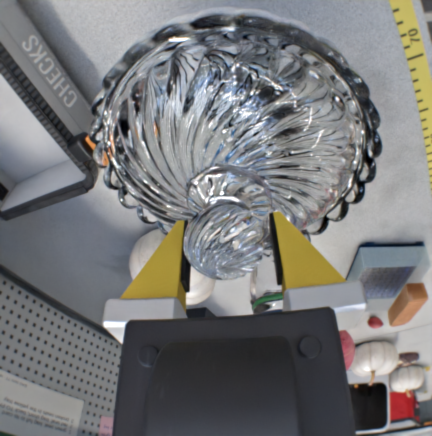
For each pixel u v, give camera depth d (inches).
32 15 7.92
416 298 13.58
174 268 5.05
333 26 7.57
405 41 7.41
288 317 3.39
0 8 6.56
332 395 2.73
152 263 5.18
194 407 2.21
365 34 7.55
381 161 10.75
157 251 5.36
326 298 4.19
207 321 3.50
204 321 3.51
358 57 8.11
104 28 8.28
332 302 4.14
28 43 7.46
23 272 21.35
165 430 2.11
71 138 8.67
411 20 6.91
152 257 5.27
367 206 12.54
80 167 9.20
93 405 25.32
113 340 30.12
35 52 7.69
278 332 3.29
